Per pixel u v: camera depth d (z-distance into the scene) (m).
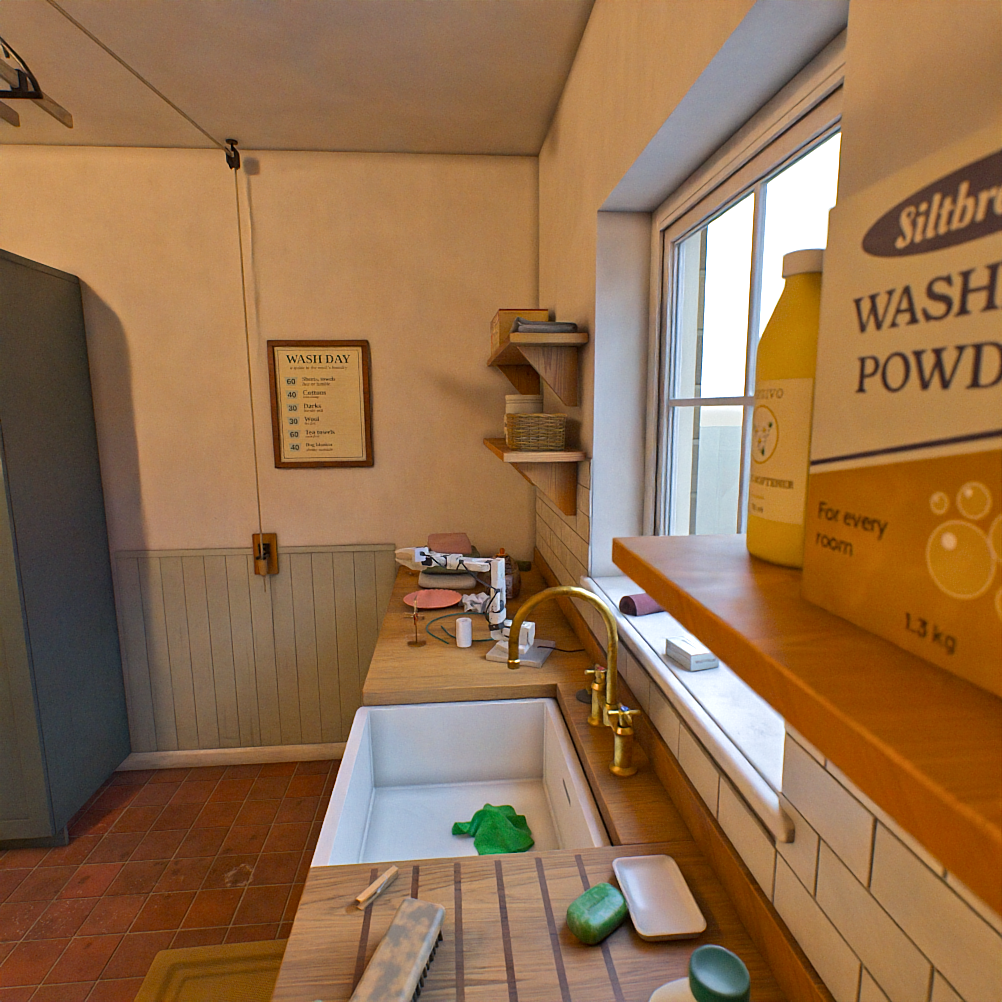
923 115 0.496
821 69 0.854
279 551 2.602
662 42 1.071
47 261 2.367
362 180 2.416
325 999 0.701
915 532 0.294
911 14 0.506
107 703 2.510
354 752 1.282
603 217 1.554
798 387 0.438
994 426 0.252
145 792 2.532
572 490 1.809
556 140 2.071
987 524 0.256
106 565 2.526
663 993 0.492
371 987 0.665
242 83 1.885
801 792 0.672
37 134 2.213
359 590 2.663
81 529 2.359
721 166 1.166
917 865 0.505
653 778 1.113
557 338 1.650
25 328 2.067
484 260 2.501
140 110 2.046
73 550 2.306
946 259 0.273
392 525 2.638
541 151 2.384
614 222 1.558
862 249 0.325
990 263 0.252
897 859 0.527
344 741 2.765
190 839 2.251
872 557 0.323
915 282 0.290
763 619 0.351
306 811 2.403
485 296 2.523
